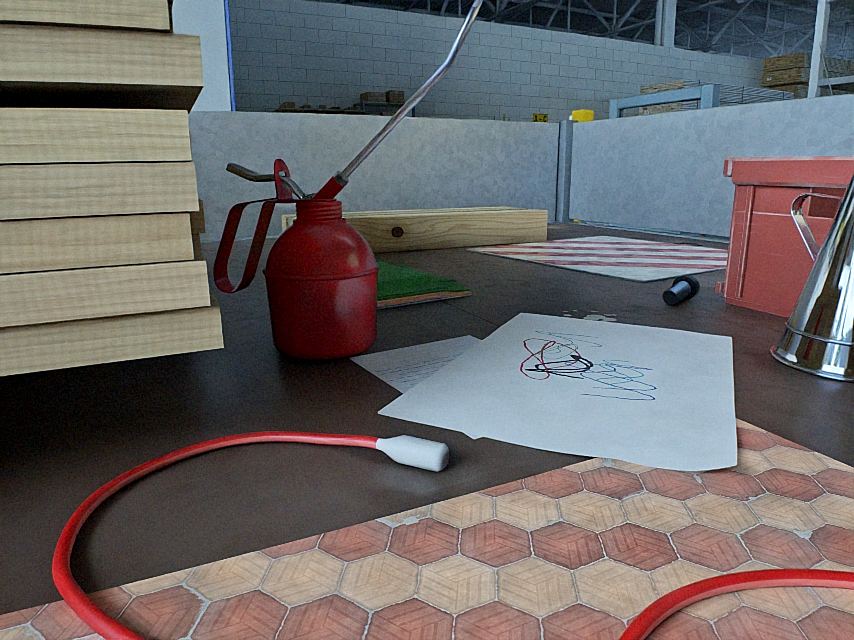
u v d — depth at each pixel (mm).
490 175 1612
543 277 836
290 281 444
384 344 515
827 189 707
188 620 191
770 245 603
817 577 200
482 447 321
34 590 207
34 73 219
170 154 243
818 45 2463
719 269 894
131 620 190
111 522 250
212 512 259
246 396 396
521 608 197
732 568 214
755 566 215
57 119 222
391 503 267
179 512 259
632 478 281
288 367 455
